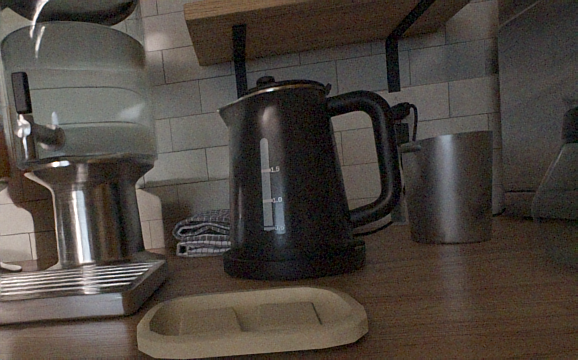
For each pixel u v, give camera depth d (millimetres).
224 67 761
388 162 408
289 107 380
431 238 492
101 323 295
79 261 521
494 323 214
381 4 581
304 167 378
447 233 477
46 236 830
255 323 249
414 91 724
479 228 467
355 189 756
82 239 518
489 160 464
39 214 827
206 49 682
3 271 606
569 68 508
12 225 835
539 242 429
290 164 378
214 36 632
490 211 473
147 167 565
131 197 563
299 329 196
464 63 716
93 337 264
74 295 306
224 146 774
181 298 288
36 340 271
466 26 710
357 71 736
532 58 568
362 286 322
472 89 719
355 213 423
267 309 255
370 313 253
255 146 393
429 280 319
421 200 496
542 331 197
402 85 731
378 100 404
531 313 223
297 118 380
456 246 458
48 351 246
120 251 534
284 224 377
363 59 733
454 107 725
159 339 204
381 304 269
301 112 381
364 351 196
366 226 761
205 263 531
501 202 732
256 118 392
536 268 321
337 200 391
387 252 467
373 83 735
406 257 424
